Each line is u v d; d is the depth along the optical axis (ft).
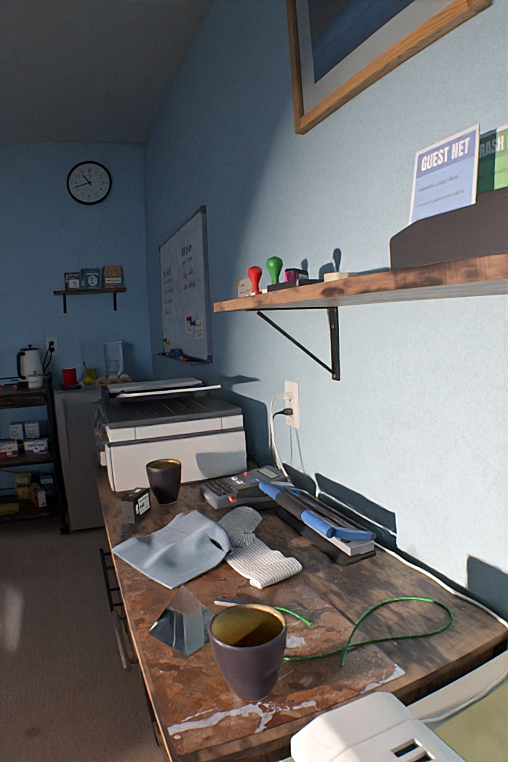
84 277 9.109
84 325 9.551
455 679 1.651
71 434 7.985
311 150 3.183
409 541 2.521
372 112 2.494
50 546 7.642
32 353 8.404
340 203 2.920
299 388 3.681
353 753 1.037
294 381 3.754
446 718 1.350
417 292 1.587
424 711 1.405
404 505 2.555
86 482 8.137
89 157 9.275
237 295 4.816
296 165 3.412
